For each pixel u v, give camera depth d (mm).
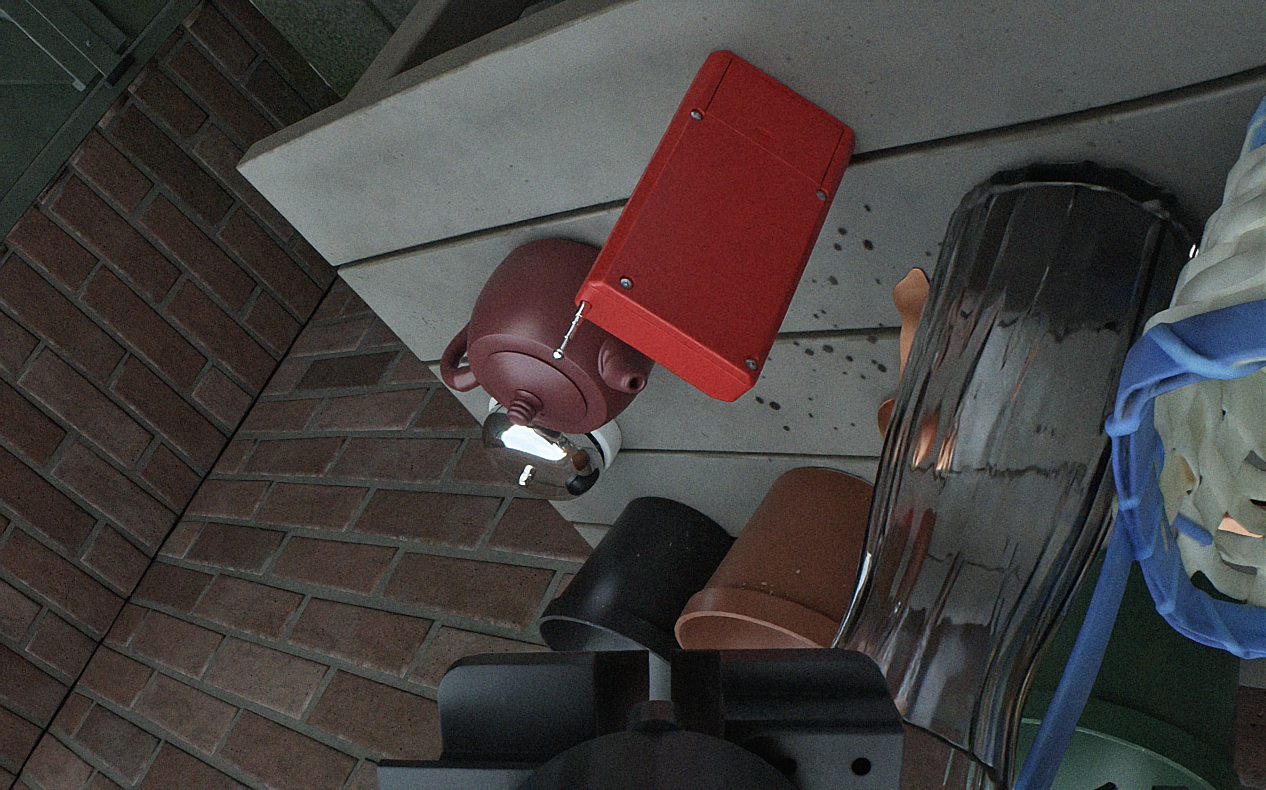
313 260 1589
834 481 492
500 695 180
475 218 486
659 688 669
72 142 1352
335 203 541
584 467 582
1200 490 255
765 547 492
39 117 1321
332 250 587
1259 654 255
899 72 284
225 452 1537
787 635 557
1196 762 346
